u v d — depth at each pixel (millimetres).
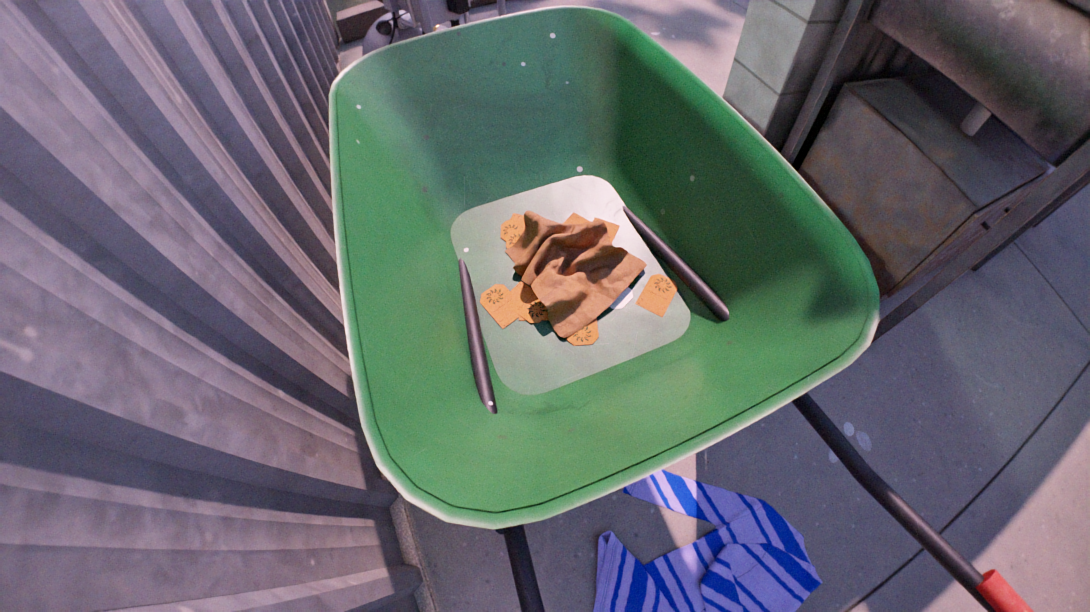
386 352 433
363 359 395
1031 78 409
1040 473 717
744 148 556
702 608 691
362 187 575
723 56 1705
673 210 701
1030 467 730
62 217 241
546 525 801
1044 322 942
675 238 706
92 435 220
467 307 668
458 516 316
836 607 656
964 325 964
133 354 296
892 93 813
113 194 283
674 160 682
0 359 153
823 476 805
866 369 926
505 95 786
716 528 768
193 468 323
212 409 391
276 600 329
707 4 2046
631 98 751
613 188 814
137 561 219
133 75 328
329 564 494
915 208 761
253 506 395
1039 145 433
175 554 257
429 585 749
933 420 836
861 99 796
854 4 644
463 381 556
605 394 564
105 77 304
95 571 182
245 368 490
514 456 434
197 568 274
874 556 698
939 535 340
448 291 671
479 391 572
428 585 749
